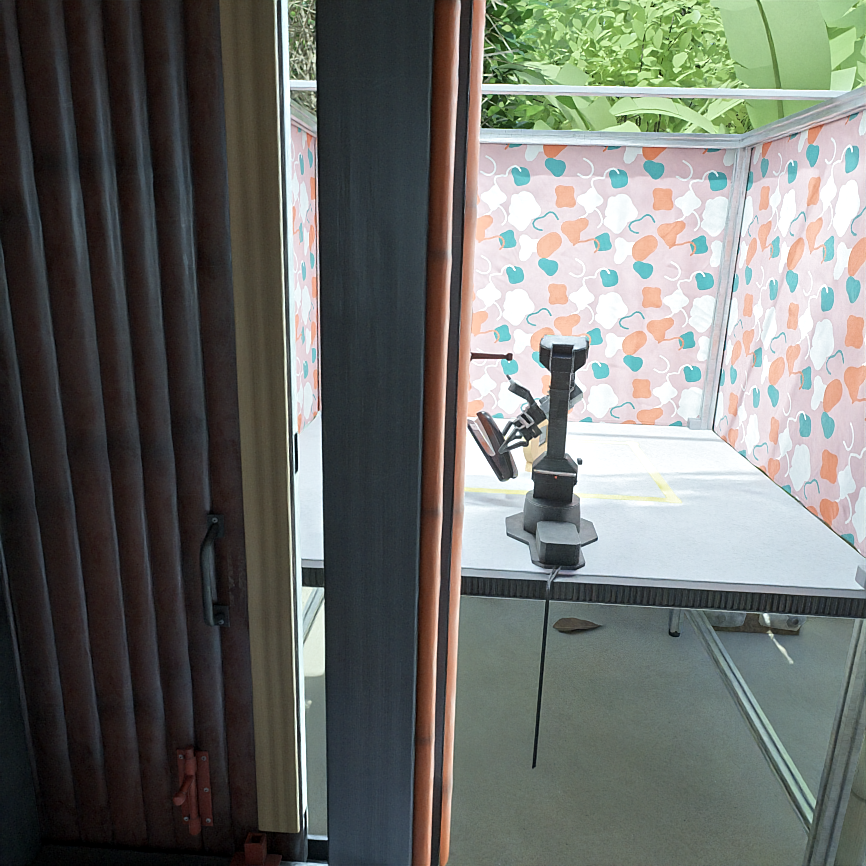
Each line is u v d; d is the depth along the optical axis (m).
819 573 1.434
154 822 0.872
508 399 2.577
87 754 0.850
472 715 2.247
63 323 0.709
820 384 1.761
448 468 0.716
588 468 2.053
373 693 0.678
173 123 0.650
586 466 2.071
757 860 1.748
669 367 2.505
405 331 0.582
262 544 0.752
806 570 1.446
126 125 0.653
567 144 2.314
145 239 0.681
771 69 3.152
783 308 1.982
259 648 0.787
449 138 0.547
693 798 1.937
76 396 0.728
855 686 1.441
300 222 2.214
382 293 0.575
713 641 2.322
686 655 2.610
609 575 1.399
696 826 1.844
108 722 0.836
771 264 2.076
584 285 2.449
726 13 3.082
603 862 1.729
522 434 1.706
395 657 0.666
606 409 2.561
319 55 0.529
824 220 1.769
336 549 0.639
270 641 0.784
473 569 1.414
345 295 0.577
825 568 1.457
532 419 1.685
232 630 0.793
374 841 0.726
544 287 2.459
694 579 1.392
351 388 0.598
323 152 0.548
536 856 1.740
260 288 0.679
